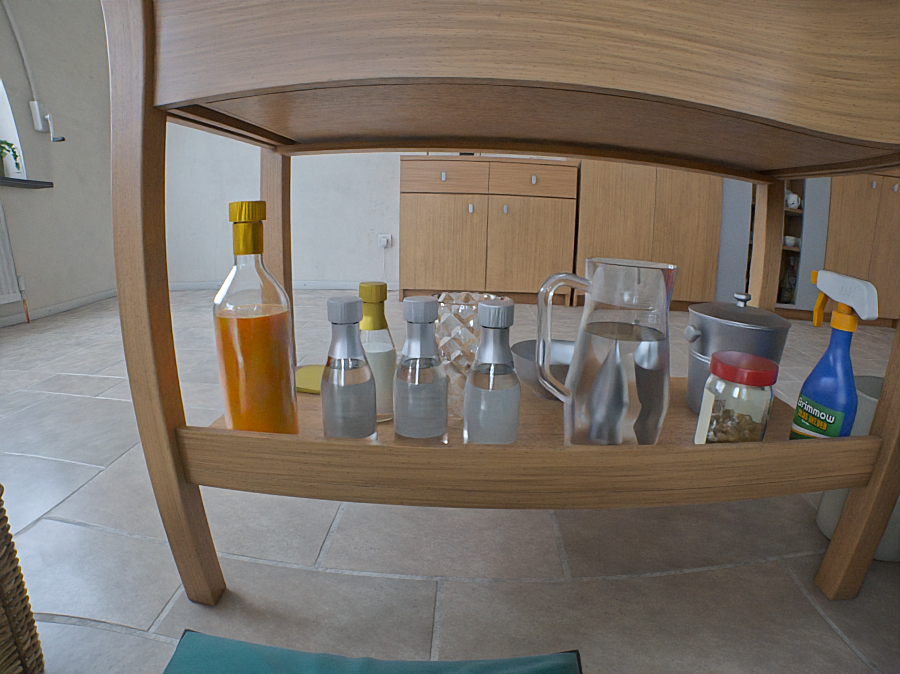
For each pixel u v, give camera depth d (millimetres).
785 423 578
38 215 1999
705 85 329
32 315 2004
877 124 327
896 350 406
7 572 322
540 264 2407
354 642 456
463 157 2265
